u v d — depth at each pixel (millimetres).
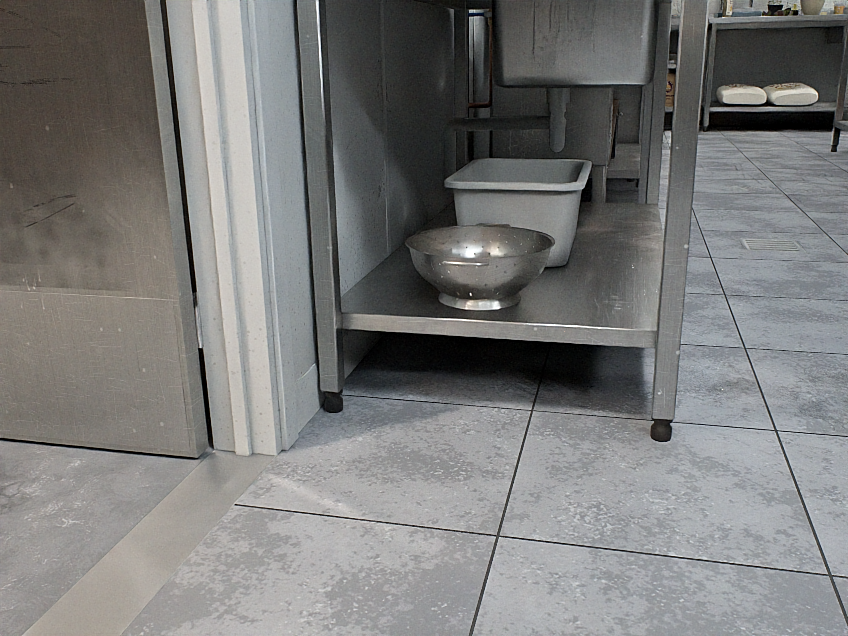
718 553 1157
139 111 1268
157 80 1256
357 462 1435
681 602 1057
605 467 1401
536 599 1068
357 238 1843
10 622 1044
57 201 1351
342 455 1461
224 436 1477
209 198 1340
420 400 1685
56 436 1501
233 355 1407
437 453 1461
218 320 1406
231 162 1311
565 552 1167
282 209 1427
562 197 1830
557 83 2102
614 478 1365
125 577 1130
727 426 1544
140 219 1325
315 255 1536
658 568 1127
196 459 1457
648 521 1239
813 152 5422
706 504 1282
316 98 1443
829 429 1523
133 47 1238
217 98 1277
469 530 1225
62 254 1380
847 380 1743
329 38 1602
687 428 1538
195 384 1423
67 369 1449
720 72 7310
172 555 1178
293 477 1388
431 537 1209
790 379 1754
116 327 1398
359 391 1736
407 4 2139
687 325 2106
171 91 1440
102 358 1425
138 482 1382
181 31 1265
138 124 1275
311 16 1402
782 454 1433
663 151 5622
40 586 1114
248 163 1305
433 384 1764
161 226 1320
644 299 1649
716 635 997
